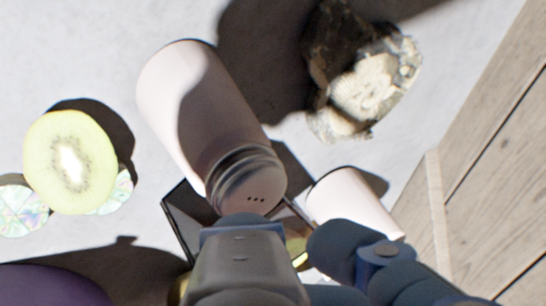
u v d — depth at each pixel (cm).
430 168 42.9
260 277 5.3
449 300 10.4
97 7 22.1
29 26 21.7
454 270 56.7
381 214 36.5
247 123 21.1
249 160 19.9
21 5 20.9
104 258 37.9
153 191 33.7
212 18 24.7
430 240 45.1
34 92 24.4
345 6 26.5
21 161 27.5
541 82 41.1
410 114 37.4
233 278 5.4
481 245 52.0
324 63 28.1
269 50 27.6
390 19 29.0
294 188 39.8
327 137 32.3
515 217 47.2
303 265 51.1
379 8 28.1
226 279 5.4
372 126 34.6
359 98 30.2
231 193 20.3
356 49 28.2
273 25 26.4
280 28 26.7
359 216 36.7
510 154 45.7
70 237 34.4
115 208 31.9
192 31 24.9
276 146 34.6
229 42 26.2
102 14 22.4
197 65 23.3
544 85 41.0
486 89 46.1
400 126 38.2
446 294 10.6
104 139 25.2
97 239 35.7
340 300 10.8
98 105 26.4
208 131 21.1
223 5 24.3
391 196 47.0
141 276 42.0
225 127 20.9
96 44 23.5
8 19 21.1
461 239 54.4
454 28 31.6
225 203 20.7
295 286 5.2
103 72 24.9
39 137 23.8
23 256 34.2
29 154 23.9
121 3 22.4
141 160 30.9
